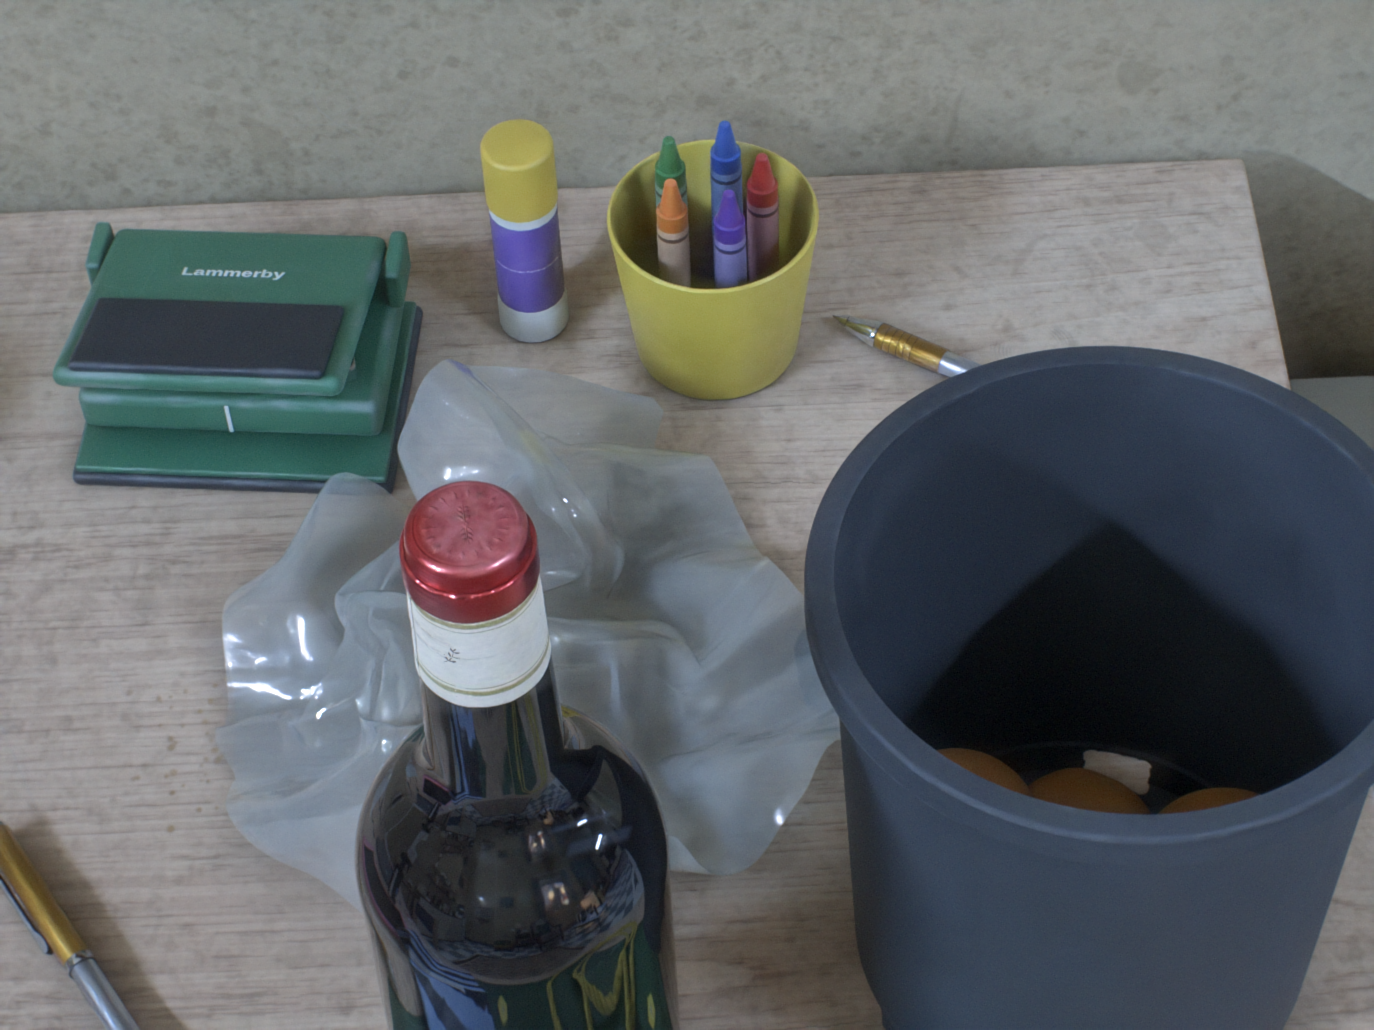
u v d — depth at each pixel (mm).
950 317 1088
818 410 1063
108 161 1143
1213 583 886
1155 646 917
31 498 1048
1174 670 921
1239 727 918
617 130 1139
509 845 719
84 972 920
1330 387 1233
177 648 1007
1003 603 904
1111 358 838
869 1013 916
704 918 938
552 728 705
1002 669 927
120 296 1025
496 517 657
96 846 960
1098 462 865
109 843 961
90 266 1051
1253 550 867
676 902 942
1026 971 810
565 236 1118
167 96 1118
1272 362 1071
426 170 1153
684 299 1016
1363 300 1229
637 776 748
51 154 1139
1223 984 819
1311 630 863
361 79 1114
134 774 977
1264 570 868
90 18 1087
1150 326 1083
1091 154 1158
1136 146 1156
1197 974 808
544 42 1103
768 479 1045
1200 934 790
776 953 930
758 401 1066
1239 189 1123
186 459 1046
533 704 691
